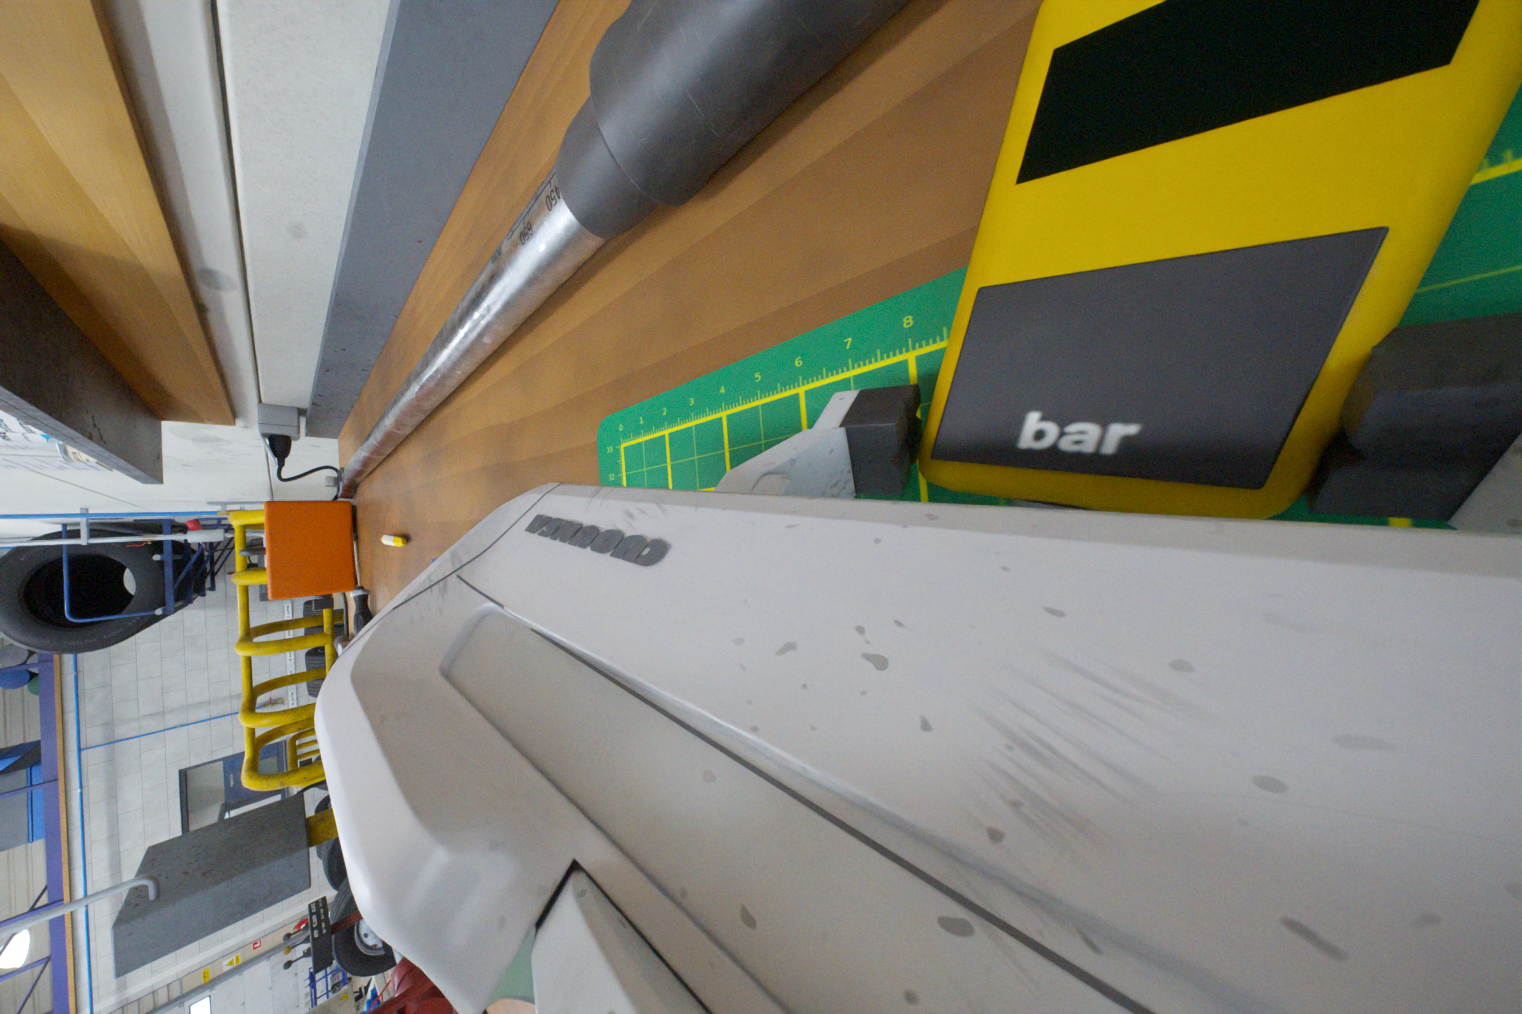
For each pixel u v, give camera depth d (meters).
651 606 0.059
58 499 1.770
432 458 0.407
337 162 0.321
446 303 0.359
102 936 4.195
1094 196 0.061
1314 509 0.052
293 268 0.437
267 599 3.360
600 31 0.186
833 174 0.113
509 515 0.104
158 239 0.361
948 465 0.077
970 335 0.072
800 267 0.121
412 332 0.448
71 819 4.128
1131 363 0.059
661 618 0.057
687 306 0.153
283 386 0.744
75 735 4.182
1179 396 0.056
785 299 0.124
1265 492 0.053
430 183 0.313
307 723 2.229
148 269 0.397
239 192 0.343
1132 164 0.058
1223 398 0.053
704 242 0.146
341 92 0.272
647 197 0.140
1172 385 0.056
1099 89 0.059
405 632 0.080
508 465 0.275
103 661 4.332
